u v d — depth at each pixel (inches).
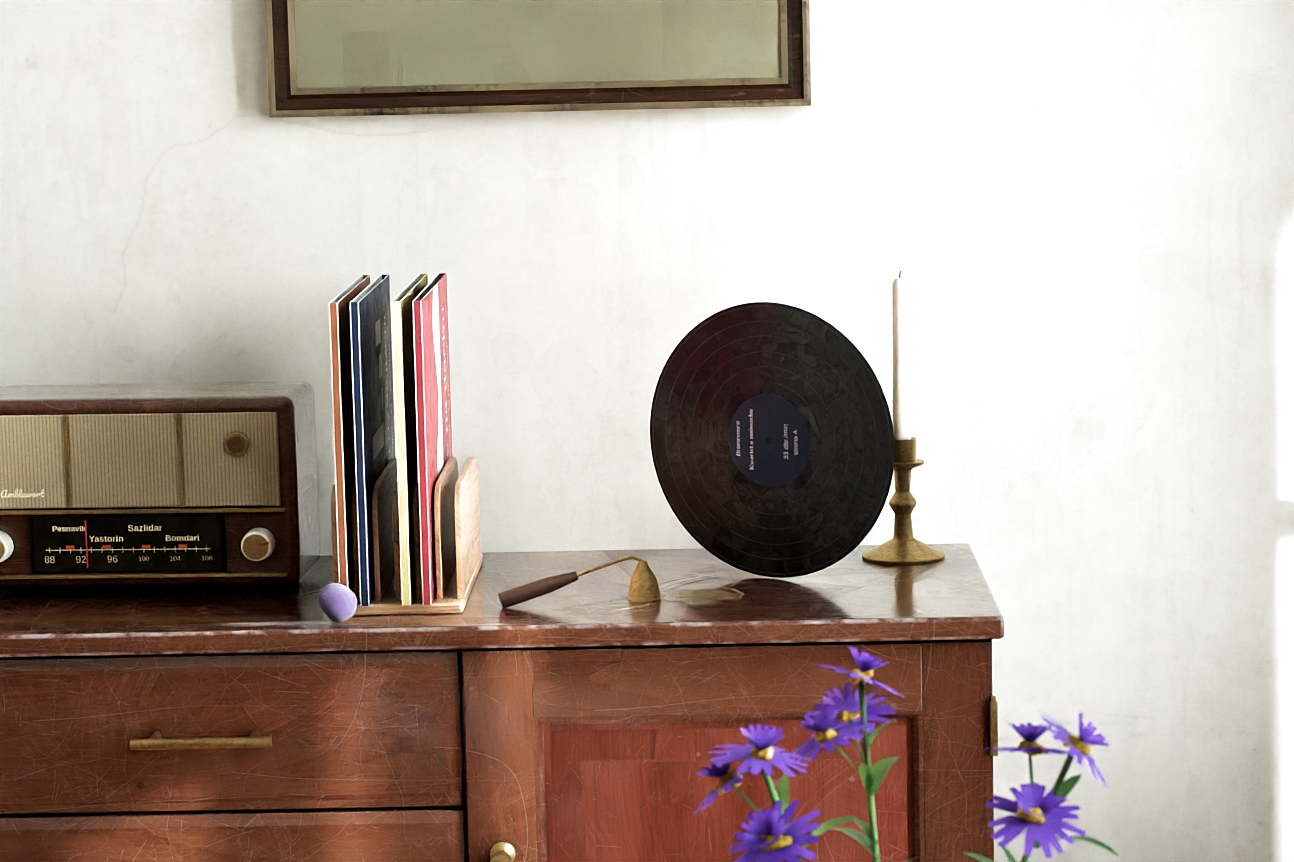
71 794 128.32
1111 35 140.68
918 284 142.31
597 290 142.63
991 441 143.19
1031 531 143.71
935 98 141.20
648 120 141.57
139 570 134.06
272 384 137.06
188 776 128.12
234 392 134.61
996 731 127.02
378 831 128.28
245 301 142.99
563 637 126.63
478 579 136.70
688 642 126.58
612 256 142.41
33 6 141.42
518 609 129.90
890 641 127.28
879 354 142.77
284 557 133.72
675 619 127.11
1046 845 66.60
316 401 143.54
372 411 131.60
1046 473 143.34
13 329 143.37
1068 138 141.32
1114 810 145.35
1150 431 143.00
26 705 127.86
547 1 140.21
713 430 136.08
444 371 137.34
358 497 128.35
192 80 141.72
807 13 139.85
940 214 141.88
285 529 133.56
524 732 127.62
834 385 132.67
